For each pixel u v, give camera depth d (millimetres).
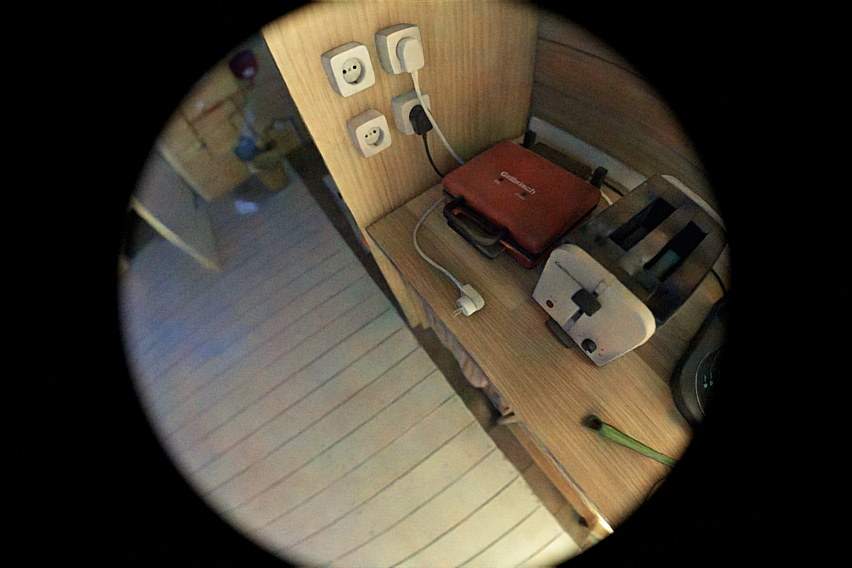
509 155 569
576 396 419
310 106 420
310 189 2009
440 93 542
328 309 1469
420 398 1179
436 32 440
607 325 349
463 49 493
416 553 892
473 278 553
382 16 373
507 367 460
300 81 384
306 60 366
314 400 1238
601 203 599
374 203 654
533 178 525
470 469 1017
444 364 1235
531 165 545
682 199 360
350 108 462
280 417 1219
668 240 331
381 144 508
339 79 381
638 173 572
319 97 418
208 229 1910
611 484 348
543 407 420
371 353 1312
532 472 977
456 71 523
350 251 1646
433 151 646
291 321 1467
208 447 1181
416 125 499
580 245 347
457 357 1062
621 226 365
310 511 1006
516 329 489
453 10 420
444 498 979
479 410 1120
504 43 528
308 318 1460
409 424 1133
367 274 1544
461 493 979
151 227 2212
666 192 370
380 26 385
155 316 1655
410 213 668
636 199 371
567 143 680
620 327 327
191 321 1579
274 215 1930
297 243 1749
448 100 565
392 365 1268
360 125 459
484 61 539
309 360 1340
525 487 955
